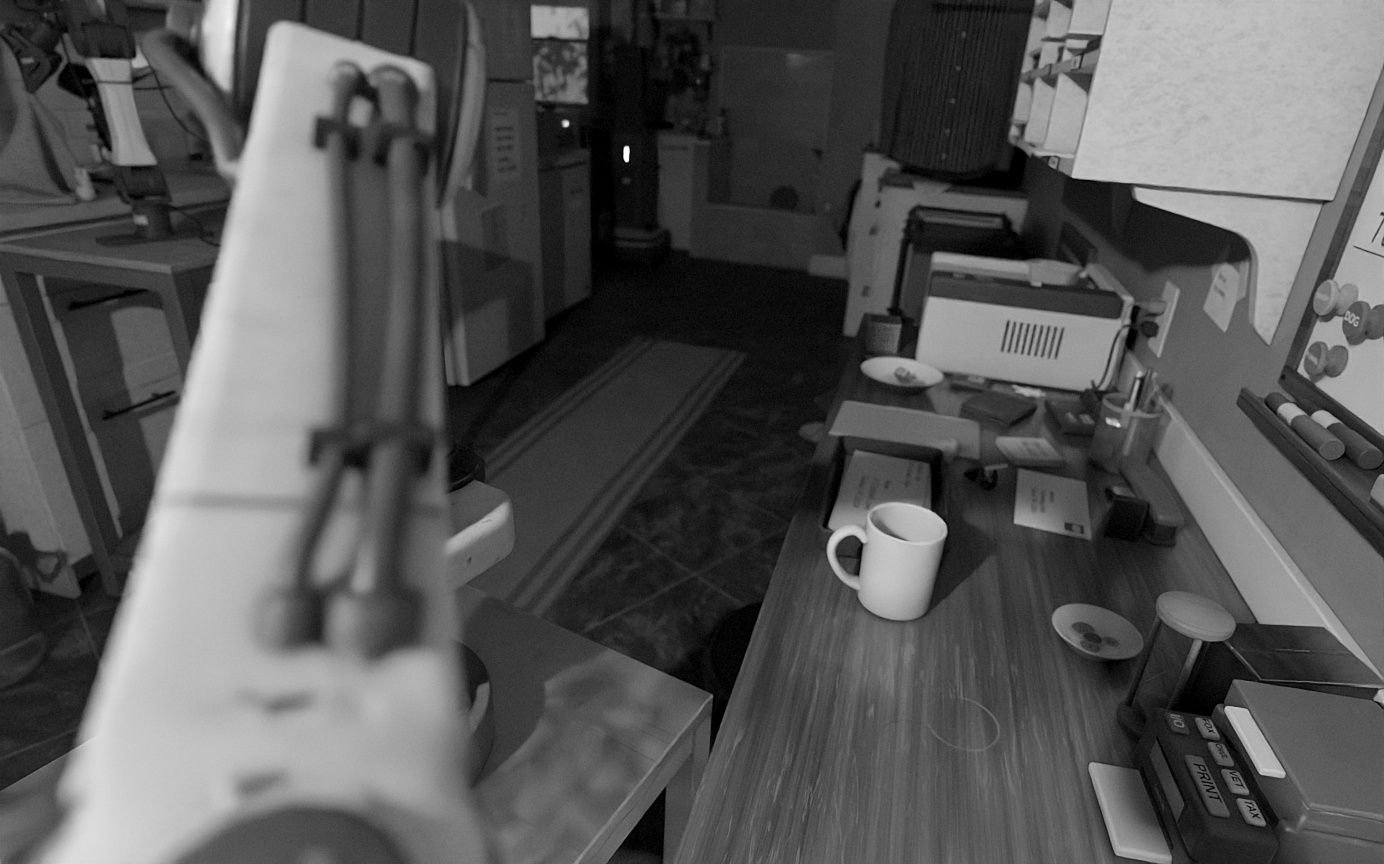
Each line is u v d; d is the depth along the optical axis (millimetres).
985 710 667
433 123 191
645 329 4189
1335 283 734
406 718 97
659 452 2808
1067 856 541
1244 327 986
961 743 631
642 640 1869
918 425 1230
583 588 2044
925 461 1088
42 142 1695
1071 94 1082
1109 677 716
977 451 1153
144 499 2000
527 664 680
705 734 670
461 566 529
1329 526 735
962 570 865
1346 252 760
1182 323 1207
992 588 837
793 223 5708
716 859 523
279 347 127
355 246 150
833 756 611
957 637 756
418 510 118
